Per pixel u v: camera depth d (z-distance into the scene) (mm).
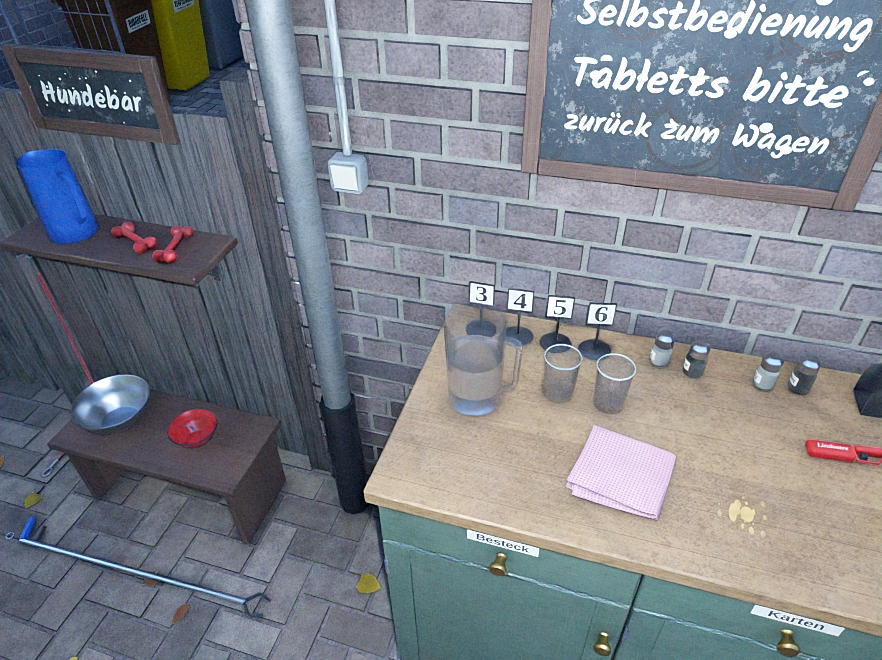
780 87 1050
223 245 1656
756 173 1147
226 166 1556
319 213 1443
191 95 5173
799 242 1224
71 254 1639
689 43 1050
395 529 1220
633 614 1150
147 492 2223
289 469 2285
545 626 1281
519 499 1104
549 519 1073
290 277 1723
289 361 1948
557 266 1418
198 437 2001
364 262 1580
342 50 1255
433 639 1477
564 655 1333
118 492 2223
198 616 1883
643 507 1070
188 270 1572
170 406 2111
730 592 988
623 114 1152
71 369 2255
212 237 1687
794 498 1094
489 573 1212
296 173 1350
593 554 1034
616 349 1393
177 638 1834
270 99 1254
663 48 1066
